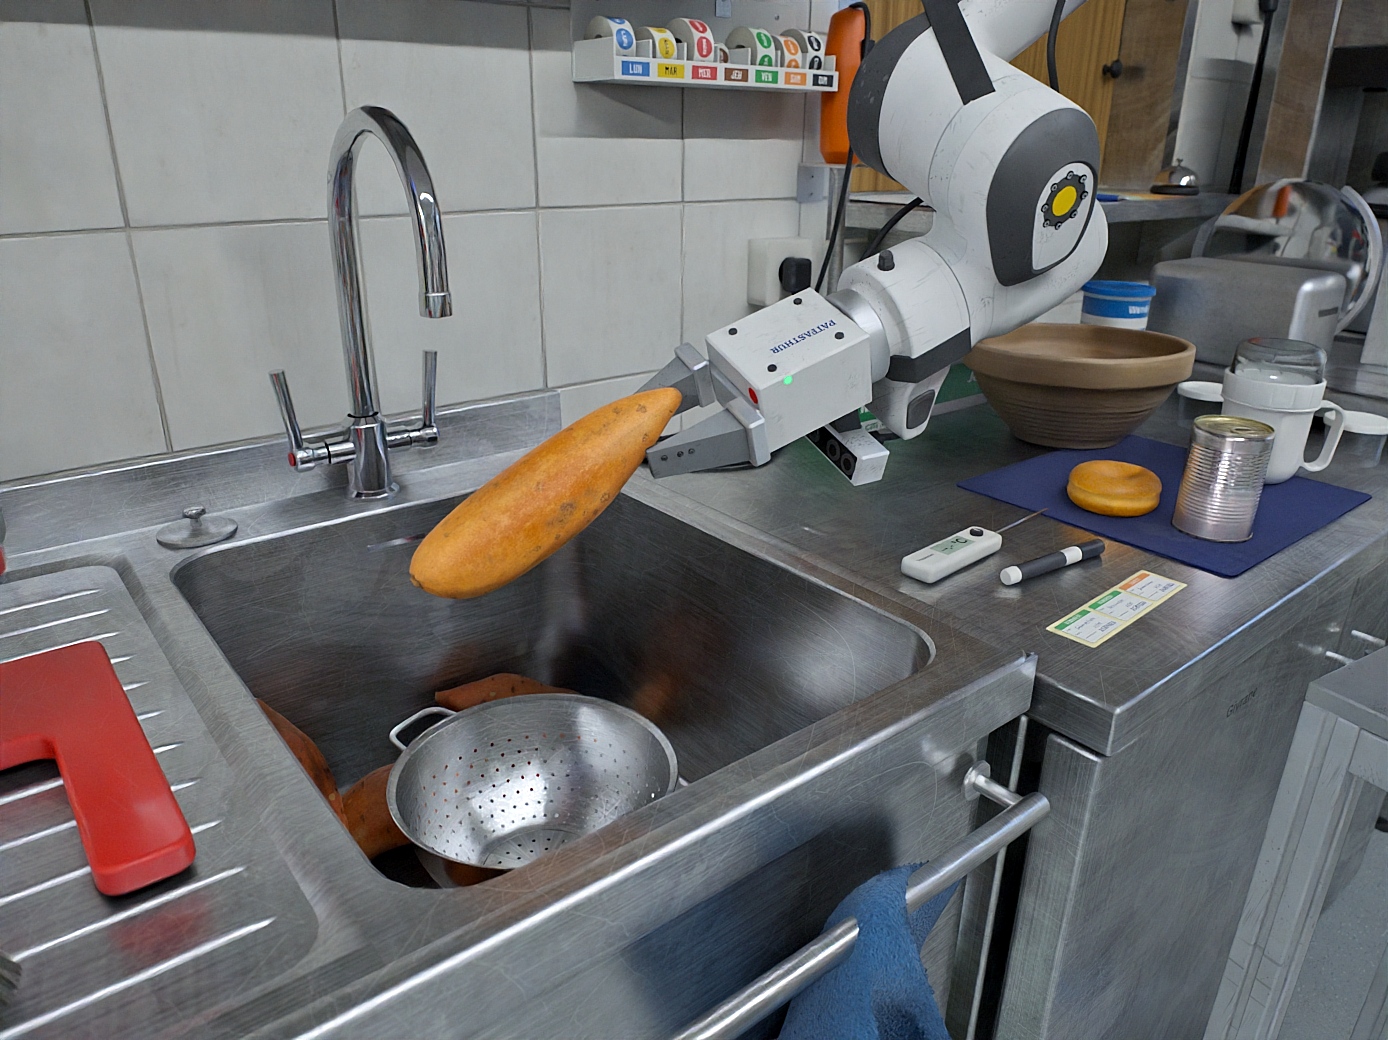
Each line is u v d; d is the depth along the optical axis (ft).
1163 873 2.828
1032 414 3.925
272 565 2.872
